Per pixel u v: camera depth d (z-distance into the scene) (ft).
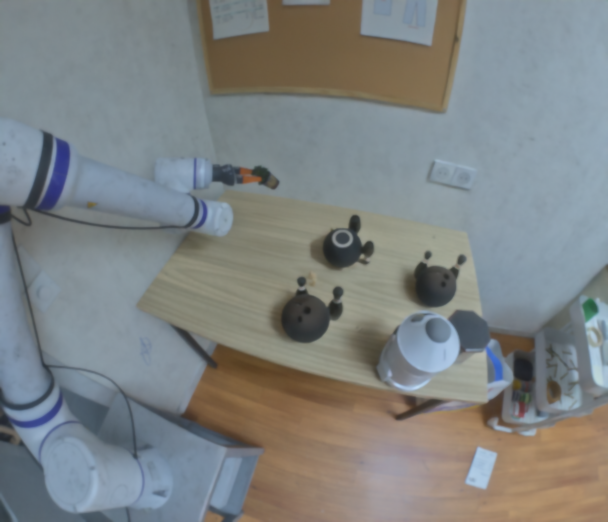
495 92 1.893
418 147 2.641
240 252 3.018
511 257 3.206
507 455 2.809
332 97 2.535
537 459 2.561
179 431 1.803
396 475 2.979
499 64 1.681
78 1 0.938
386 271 2.779
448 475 2.830
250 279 2.741
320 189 3.490
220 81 2.663
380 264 2.851
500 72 1.731
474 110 2.116
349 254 2.542
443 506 2.463
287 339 2.263
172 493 1.397
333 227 3.289
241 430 3.584
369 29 1.875
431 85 2.088
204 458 1.659
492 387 2.929
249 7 1.947
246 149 3.344
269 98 2.730
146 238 2.601
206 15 2.063
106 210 1.223
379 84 2.259
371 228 3.267
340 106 2.586
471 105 2.094
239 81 2.618
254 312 2.461
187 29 2.190
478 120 2.171
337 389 4.079
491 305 4.068
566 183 2.135
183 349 3.645
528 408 2.899
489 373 3.463
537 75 1.560
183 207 1.826
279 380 4.213
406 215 3.356
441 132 2.423
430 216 3.238
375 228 3.266
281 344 2.230
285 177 3.511
